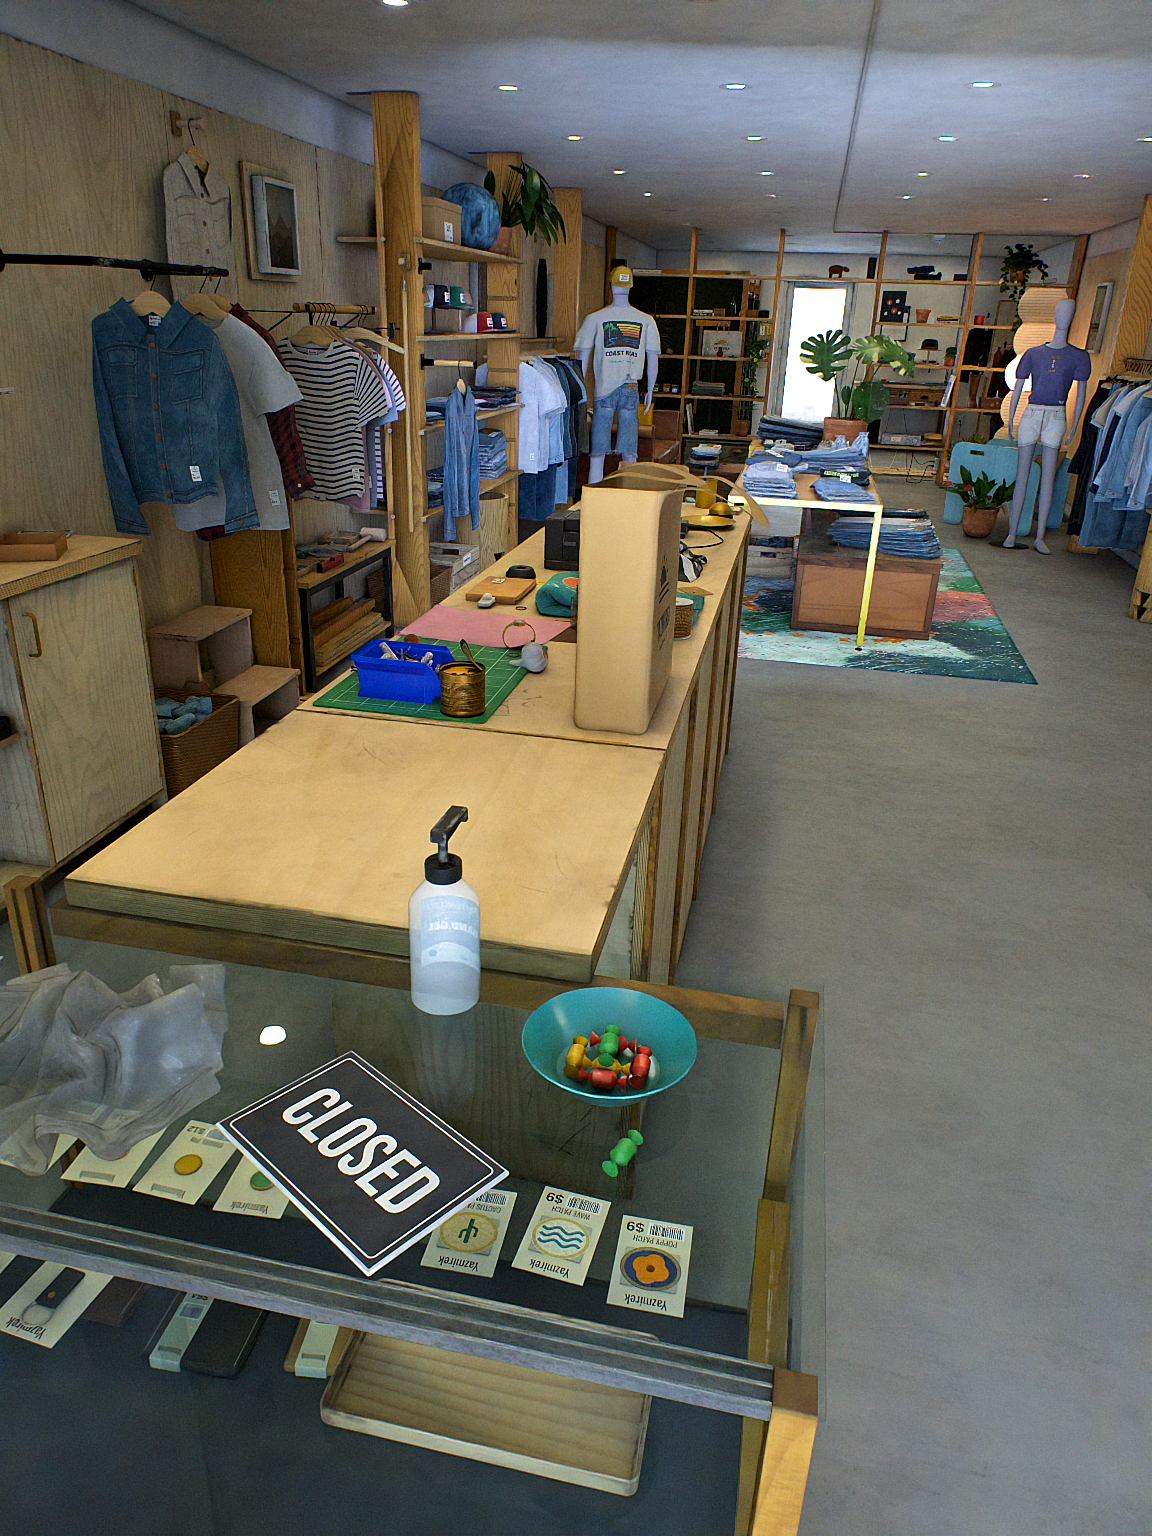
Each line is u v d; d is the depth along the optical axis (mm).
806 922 2966
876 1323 1779
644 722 1664
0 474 3081
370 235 5379
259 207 4227
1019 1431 1612
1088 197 7450
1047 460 7919
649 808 1477
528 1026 910
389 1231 738
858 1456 1569
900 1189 2058
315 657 4648
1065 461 8862
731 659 3796
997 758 4150
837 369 6963
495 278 6541
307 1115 842
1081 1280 1873
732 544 3137
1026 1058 2441
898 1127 2217
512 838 1331
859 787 3846
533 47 3804
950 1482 1538
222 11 3474
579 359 8116
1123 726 4535
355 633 4975
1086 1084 2363
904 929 2948
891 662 5278
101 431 3379
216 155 3969
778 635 5677
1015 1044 2488
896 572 5572
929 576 5544
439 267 6388
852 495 5218
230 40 3851
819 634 5721
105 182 3383
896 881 3202
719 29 3488
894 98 4447
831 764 4040
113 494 3452
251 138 4192
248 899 1174
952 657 5398
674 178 7188
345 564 4703
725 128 5268
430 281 6268
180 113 3725
